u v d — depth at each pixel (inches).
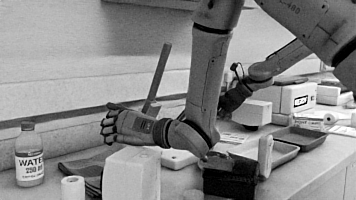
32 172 32.47
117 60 46.03
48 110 37.81
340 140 50.09
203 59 23.21
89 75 43.22
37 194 31.29
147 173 25.98
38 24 37.73
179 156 38.22
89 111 43.95
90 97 41.45
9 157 36.66
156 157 27.21
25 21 36.69
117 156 26.44
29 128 32.27
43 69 38.82
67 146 41.47
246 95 45.45
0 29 35.02
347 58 15.48
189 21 55.32
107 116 31.07
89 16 42.10
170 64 53.51
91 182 32.28
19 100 35.38
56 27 39.25
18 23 36.20
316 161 41.34
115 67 45.95
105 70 44.86
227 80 59.79
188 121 26.96
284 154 43.09
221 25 21.71
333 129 54.43
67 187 26.57
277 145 44.50
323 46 16.73
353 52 15.29
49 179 34.48
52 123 40.51
